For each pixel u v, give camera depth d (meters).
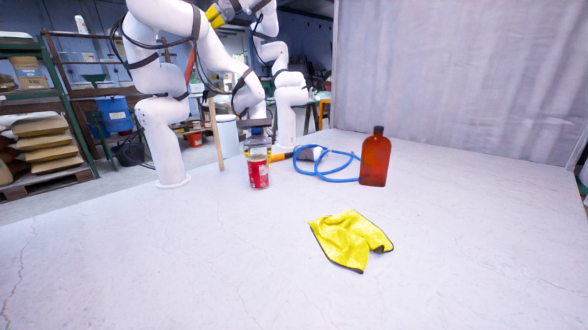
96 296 0.427
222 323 0.374
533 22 0.855
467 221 0.602
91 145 3.202
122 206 0.724
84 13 4.669
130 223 0.638
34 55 2.803
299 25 8.808
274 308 0.395
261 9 0.886
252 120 0.787
